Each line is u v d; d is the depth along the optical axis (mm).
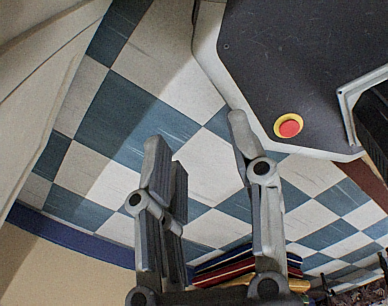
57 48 266
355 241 1259
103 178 870
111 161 806
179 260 140
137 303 93
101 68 577
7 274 828
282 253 92
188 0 467
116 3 470
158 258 116
